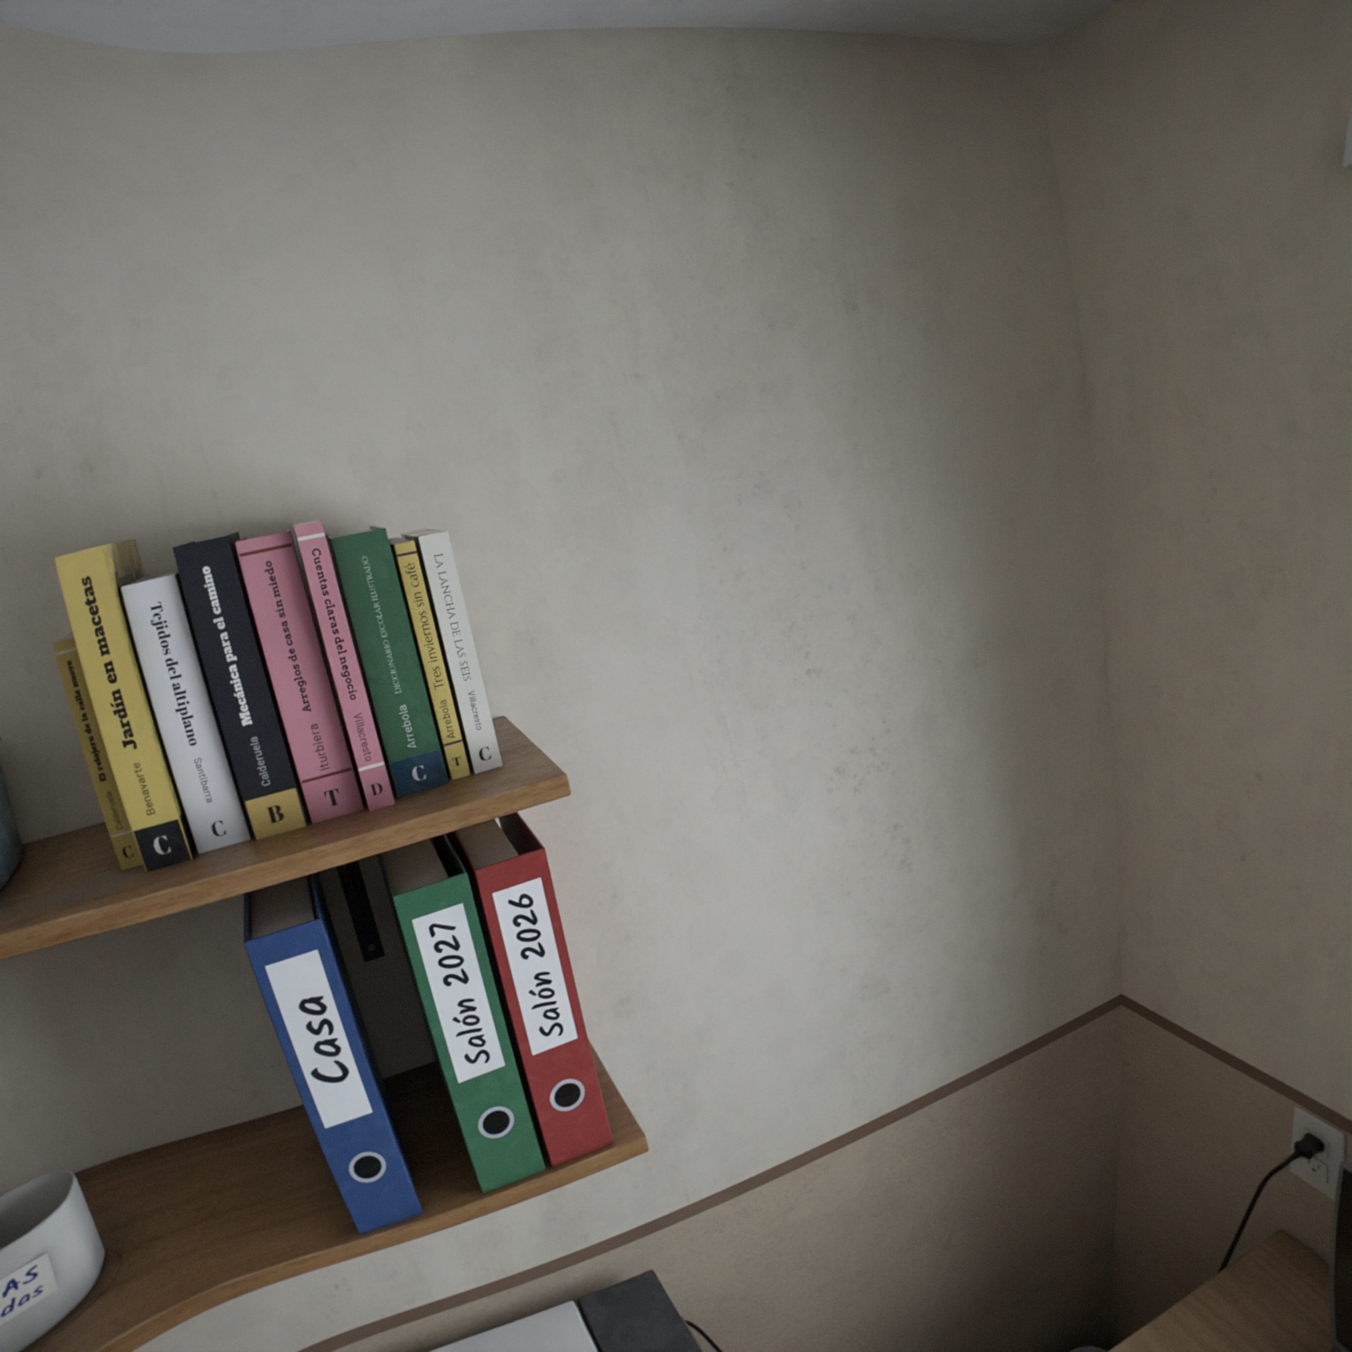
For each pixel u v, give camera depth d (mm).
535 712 1017
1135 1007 1439
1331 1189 1127
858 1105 1284
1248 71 895
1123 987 1457
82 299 783
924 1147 1348
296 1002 726
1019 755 1297
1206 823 1232
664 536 1043
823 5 942
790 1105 1237
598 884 1078
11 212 751
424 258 901
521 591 990
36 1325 716
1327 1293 1129
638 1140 861
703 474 1050
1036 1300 1541
